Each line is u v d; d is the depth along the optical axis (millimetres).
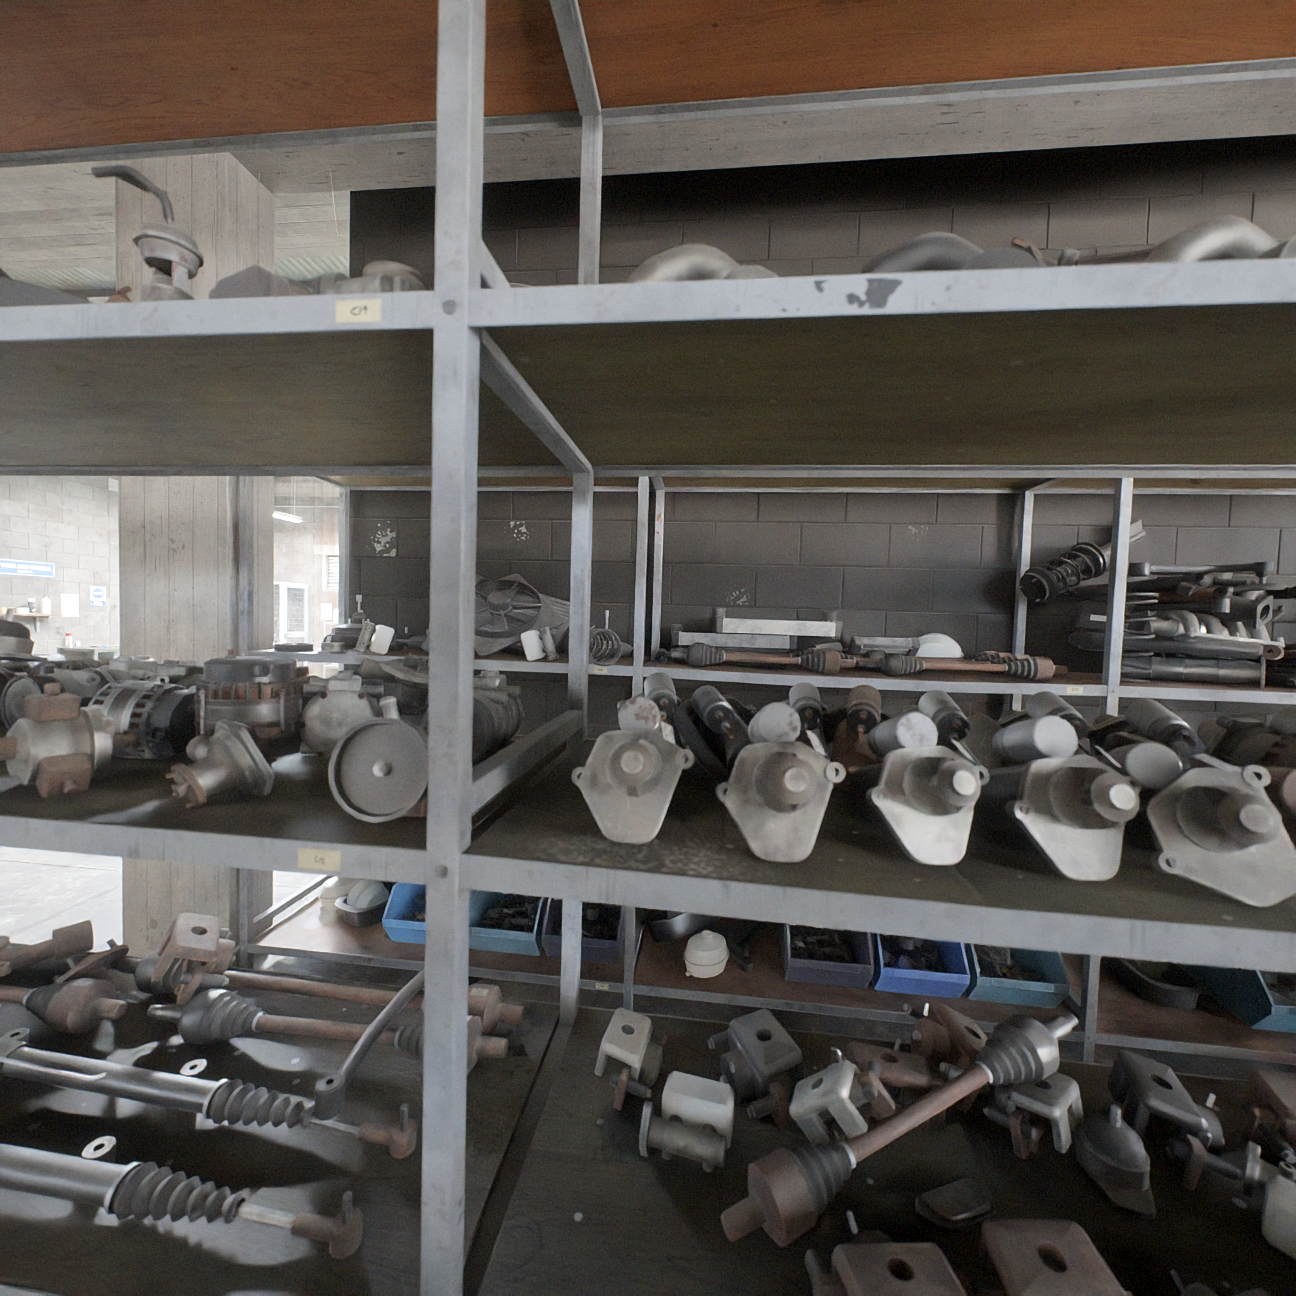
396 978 2416
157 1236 766
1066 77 1039
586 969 2287
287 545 11258
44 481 7739
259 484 2471
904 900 558
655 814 664
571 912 1207
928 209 2594
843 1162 820
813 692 995
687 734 915
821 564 2709
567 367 716
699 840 685
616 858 621
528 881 603
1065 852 619
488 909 2590
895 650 2519
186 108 1166
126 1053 1076
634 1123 960
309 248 3660
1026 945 546
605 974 2258
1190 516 2517
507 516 2879
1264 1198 823
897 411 828
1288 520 2473
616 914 2509
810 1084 926
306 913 2643
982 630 2637
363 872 624
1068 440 930
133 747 904
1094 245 2518
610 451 1069
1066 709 904
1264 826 532
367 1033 1032
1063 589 2442
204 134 1228
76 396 870
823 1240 787
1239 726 961
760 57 1024
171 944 1134
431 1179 628
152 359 730
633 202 2744
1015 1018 997
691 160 2237
